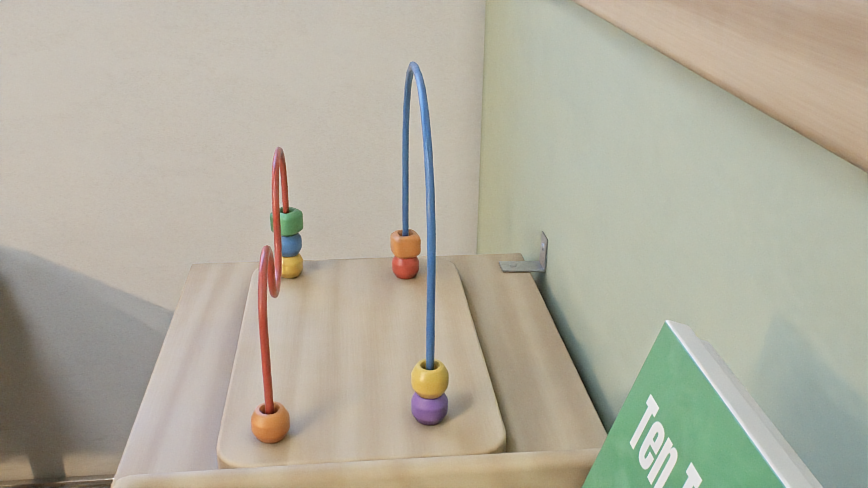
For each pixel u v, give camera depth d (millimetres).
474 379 622
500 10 1027
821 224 347
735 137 420
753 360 409
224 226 1220
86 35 1096
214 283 799
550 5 782
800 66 330
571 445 582
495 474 361
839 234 335
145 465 558
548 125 803
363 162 1203
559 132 763
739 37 379
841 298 335
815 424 357
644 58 543
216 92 1142
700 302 468
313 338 673
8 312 1239
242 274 817
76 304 1245
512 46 961
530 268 832
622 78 587
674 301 505
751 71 369
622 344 604
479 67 1165
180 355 682
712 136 447
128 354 1287
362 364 639
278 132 1173
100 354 1282
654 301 538
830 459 346
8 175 1159
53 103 1126
